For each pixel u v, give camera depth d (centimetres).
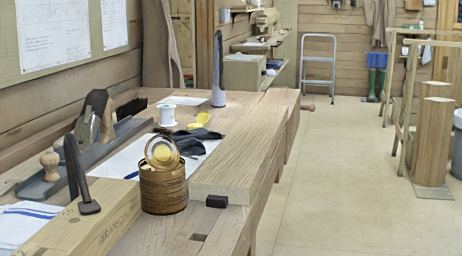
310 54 558.2
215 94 141.3
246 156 90.0
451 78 454.5
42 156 82.7
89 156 92.8
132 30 176.2
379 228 238.4
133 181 71.6
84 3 136.2
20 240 60.9
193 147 102.3
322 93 568.6
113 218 63.0
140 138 112.6
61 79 131.0
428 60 515.1
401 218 248.4
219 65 136.3
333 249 219.8
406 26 506.2
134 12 176.5
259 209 84.5
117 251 62.1
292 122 141.6
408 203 266.6
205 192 77.7
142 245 63.9
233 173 81.5
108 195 66.4
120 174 89.7
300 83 525.4
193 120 128.7
